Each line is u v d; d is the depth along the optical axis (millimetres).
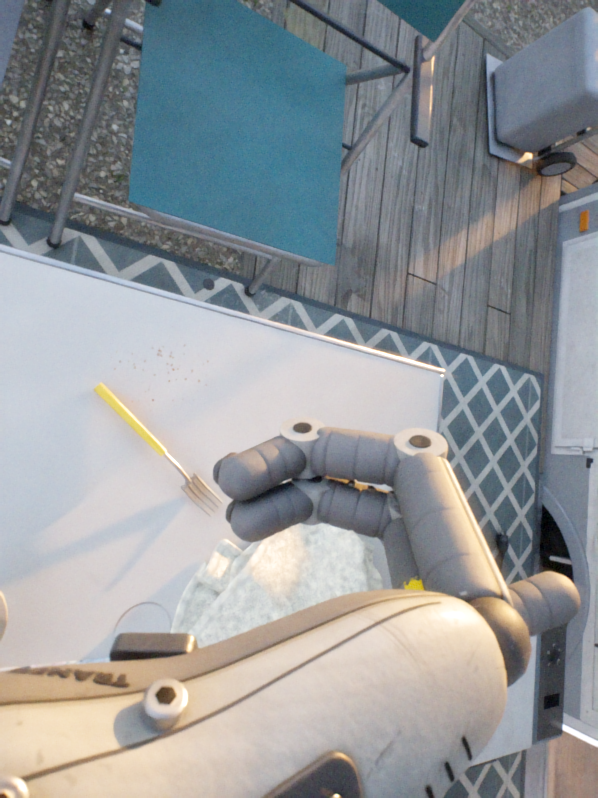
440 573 118
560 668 1529
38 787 62
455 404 1916
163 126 880
